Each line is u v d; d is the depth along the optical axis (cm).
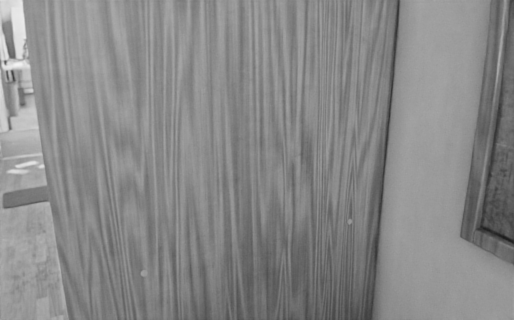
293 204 77.4
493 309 66.4
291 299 83.2
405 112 78.7
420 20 72.8
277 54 68.2
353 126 78.7
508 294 63.7
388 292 89.3
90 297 65.1
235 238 73.8
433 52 71.3
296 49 69.4
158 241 67.6
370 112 79.6
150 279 68.7
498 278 65.1
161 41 59.9
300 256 81.4
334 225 83.1
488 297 67.1
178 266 70.4
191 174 67.1
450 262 73.6
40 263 275.3
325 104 74.8
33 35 52.9
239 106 67.6
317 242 82.3
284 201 76.4
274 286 80.5
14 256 283.3
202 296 74.0
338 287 88.0
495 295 65.9
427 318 80.1
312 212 79.8
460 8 65.3
